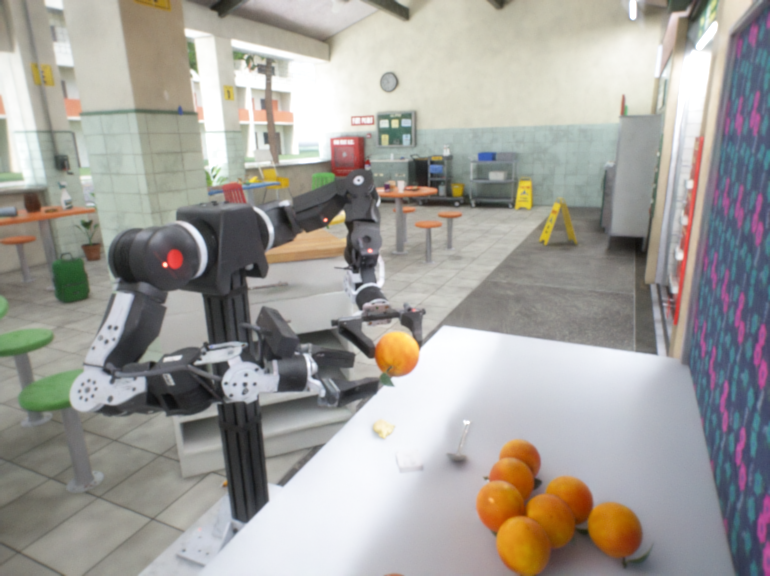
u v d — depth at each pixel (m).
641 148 5.630
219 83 8.098
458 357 1.479
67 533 1.834
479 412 1.183
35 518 1.912
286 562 0.777
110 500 1.997
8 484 2.109
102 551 1.749
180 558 1.112
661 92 6.874
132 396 0.703
